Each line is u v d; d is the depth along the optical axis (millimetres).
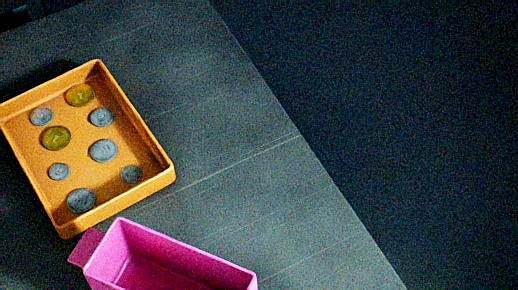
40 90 718
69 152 693
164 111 720
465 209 1674
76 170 682
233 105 721
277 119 710
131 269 627
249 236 643
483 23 1976
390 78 1887
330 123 1817
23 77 750
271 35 1981
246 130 705
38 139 703
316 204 658
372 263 625
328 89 1875
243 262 630
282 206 658
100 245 574
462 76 1882
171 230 649
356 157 1761
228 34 772
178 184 675
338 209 654
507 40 1941
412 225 1657
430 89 1863
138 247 617
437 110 1827
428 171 1732
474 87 1861
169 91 734
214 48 762
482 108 1825
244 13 2028
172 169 660
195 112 718
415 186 1712
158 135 705
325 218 650
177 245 576
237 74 742
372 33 1972
